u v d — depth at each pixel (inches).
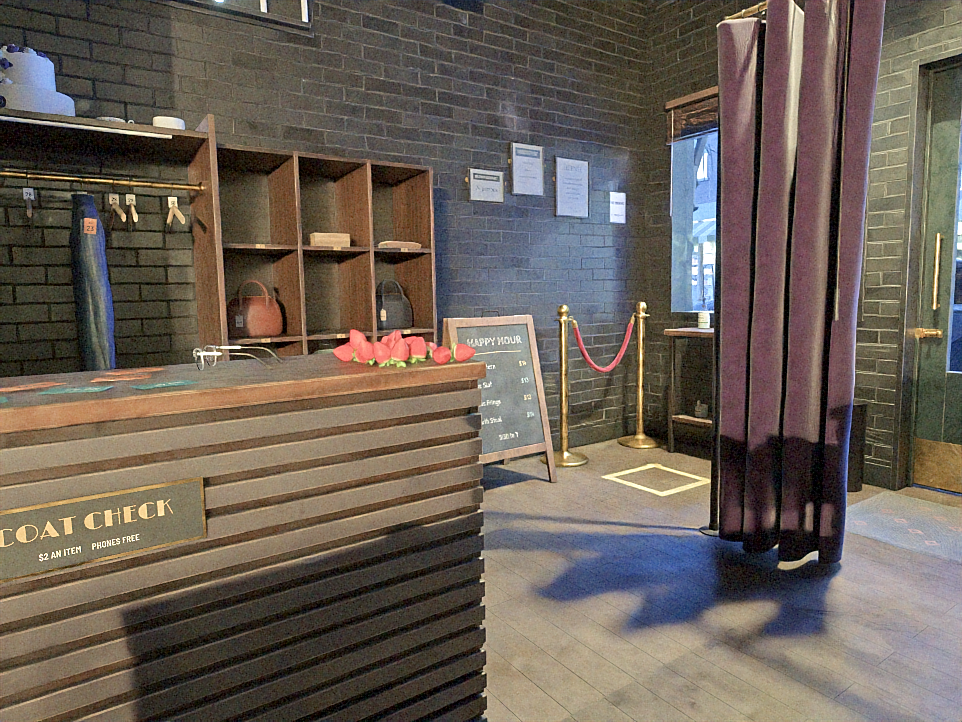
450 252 136.94
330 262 121.01
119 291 101.59
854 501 118.24
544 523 110.08
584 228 159.18
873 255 124.12
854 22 80.96
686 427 164.94
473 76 136.91
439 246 135.24
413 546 47.82
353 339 51.00
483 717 52.55
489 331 129.92
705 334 143.17
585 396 163.89
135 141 91.89
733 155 91.93
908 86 116.92
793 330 86.21
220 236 91.39
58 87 94.98
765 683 64.60
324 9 117.17
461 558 50.50
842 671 66.35
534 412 133.21
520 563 94.12
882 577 87.42
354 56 121.17
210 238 94.09
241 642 40.31
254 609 40.63
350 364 49.21
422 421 47.15
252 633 40.67
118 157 100.11
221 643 39.59
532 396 133.58
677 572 90.16
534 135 147.76
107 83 98.51
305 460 42.40
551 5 147.73
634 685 64.68
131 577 36.37
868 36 81.24
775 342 89.64
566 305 146.05
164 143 93.41
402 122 128.03
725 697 62.51
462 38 134.61
